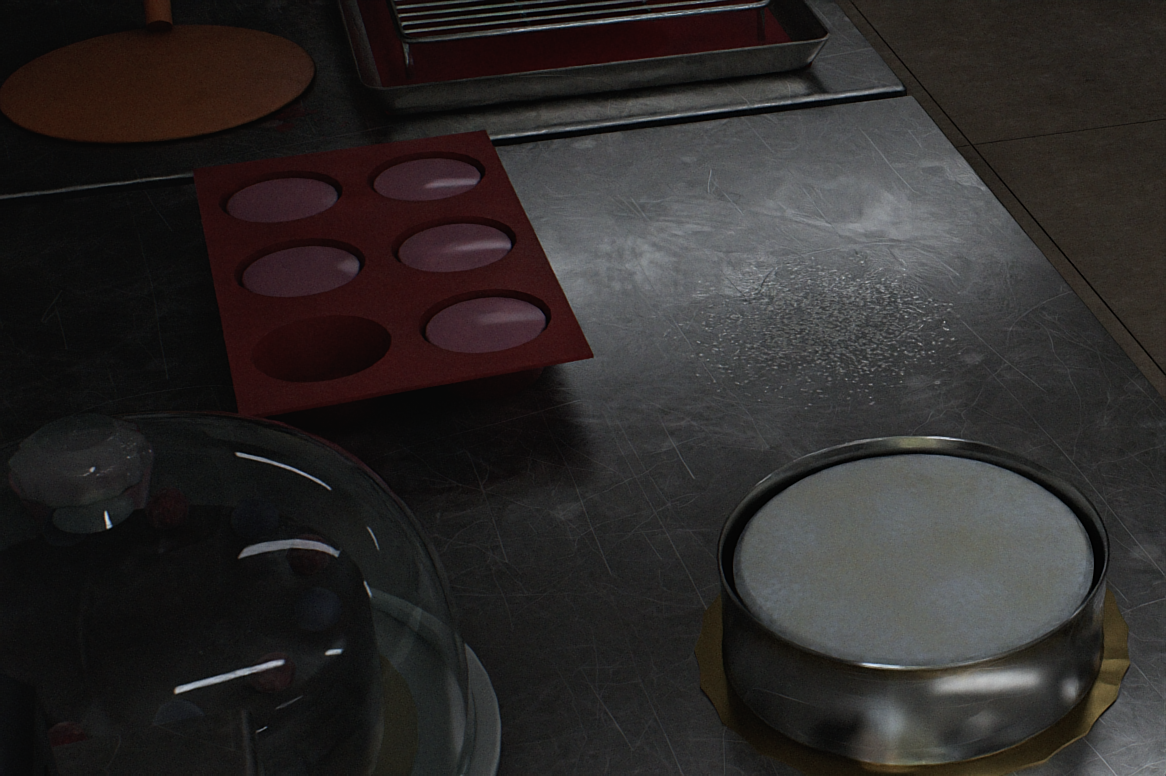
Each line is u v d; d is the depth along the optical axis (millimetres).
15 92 1400
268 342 1085
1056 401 1129
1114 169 3464
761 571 899
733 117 1455
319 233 1185
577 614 949
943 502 951
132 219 1262
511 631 936
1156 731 897
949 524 936
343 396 1036
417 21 1446
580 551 990
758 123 1427
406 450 1058
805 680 857
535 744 871
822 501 947
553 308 1123
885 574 901
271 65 1460
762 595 883
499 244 1190
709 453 1069
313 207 1219
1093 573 956
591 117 1423
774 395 1121
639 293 1212
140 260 1218
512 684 904
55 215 1262
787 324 1188
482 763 843
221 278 1134
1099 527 937
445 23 1542
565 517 1014
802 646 848
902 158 1389
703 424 1092
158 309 1170
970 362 1161
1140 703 913
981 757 873
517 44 1514
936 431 1097
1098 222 3290
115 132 1353
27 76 1424
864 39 1569
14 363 1113
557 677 910
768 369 1144
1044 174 3434
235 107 1396
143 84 1421
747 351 1160
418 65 1472
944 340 1181
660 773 860
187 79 1432
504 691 900
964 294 1229
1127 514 1039
